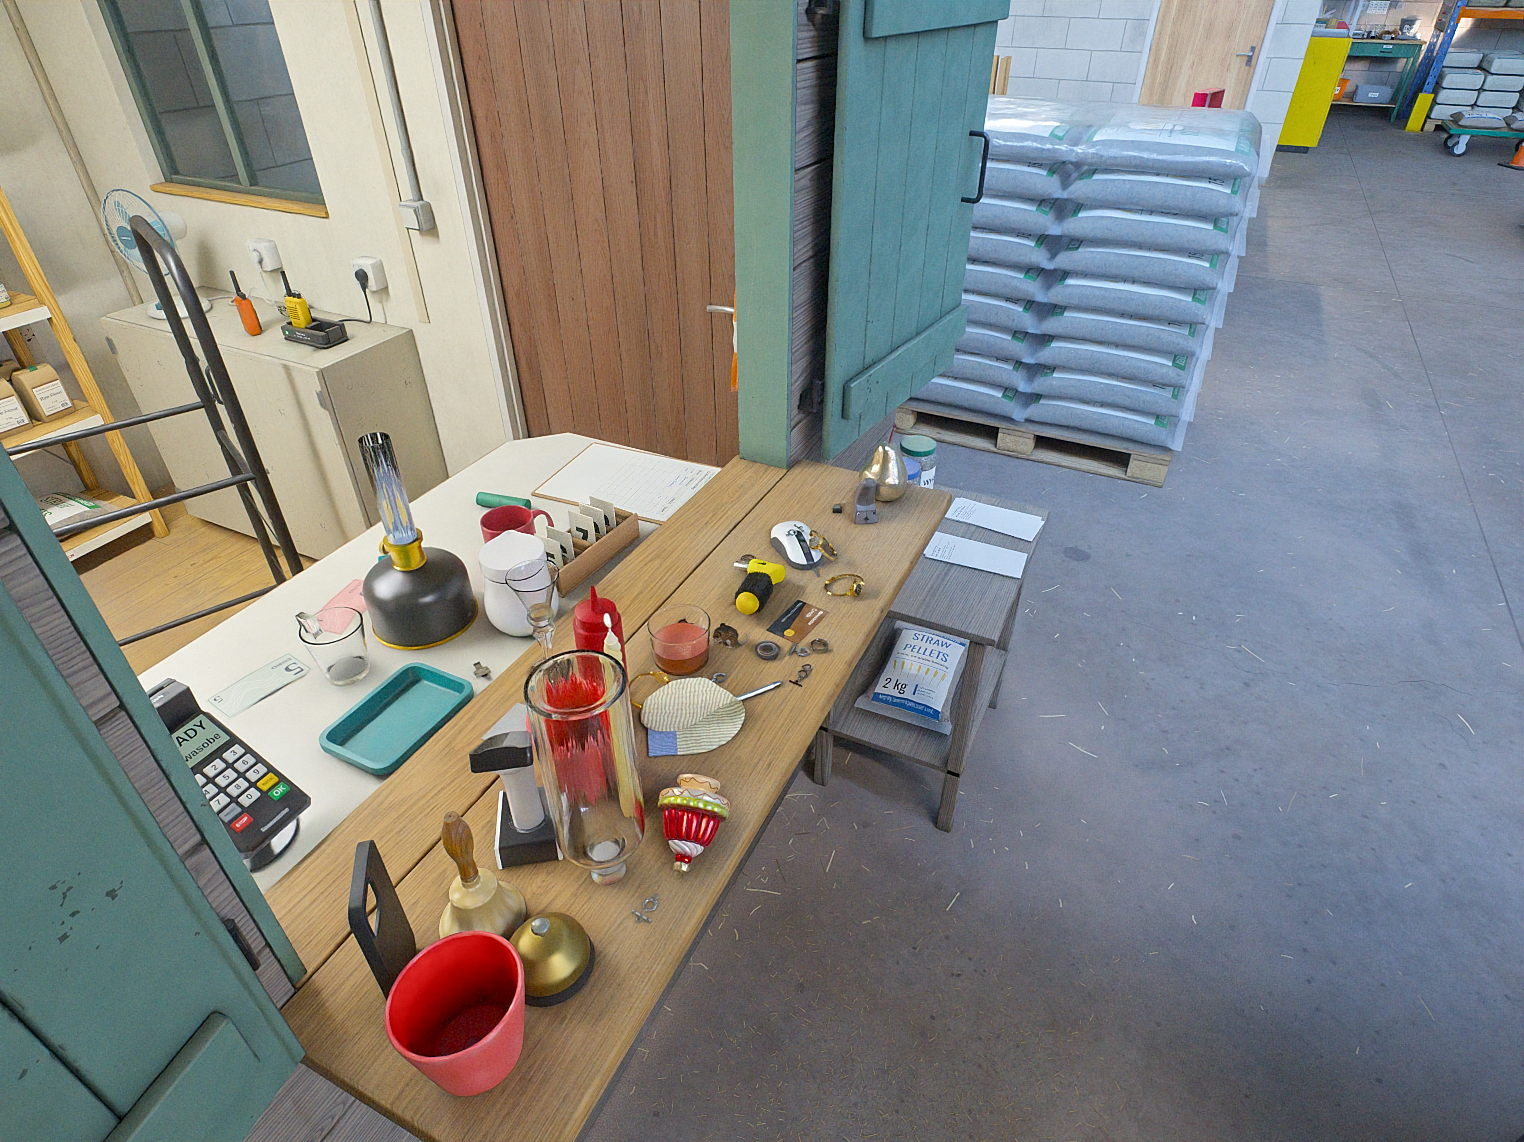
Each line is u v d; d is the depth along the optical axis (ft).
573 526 4.574
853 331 4.958
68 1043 1.729
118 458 9.644
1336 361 14.776
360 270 8.276
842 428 5.256
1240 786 7.244
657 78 6.387
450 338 8.481
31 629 1.525
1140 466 11.232
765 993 5.798
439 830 3.073
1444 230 21.758
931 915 6.269
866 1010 5.691
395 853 2.995
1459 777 7.328
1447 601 9.316
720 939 6.114
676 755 3.362
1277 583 9.575
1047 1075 5.378
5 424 8.753
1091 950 6.052
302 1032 2.499
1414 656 8.587
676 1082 5.340
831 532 4.654
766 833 6.849
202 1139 2.036
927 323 5.831
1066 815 6.997
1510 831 6.879
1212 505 10.922
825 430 5.157
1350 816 6.995
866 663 7.424
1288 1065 5.430
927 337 5.757
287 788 3.032
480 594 4.426
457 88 7.061
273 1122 2.673
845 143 4.233
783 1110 5.213
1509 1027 5.624
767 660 3.813
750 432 5.185
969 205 5.773
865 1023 5.637
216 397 8.454
